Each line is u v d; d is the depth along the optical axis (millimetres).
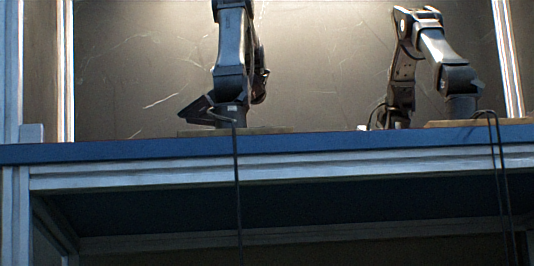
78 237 2350
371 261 2542
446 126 1660
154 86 2554
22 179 1552
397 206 2242
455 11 2713
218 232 2408
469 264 2564
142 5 2615
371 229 2464
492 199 2238
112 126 2511
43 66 2212
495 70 2676
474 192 2125
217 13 1904
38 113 2093
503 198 2235
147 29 2597
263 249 2524
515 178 1991
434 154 1641
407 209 2297
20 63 1620
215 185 1614
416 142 1633
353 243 2551
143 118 2527
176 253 2500
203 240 2409
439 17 2016
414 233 2463
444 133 1643
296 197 2031
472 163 1644
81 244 2373
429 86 2641
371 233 2451
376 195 2076
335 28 2658
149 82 2556
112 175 1580
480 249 2578
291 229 2431
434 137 1639
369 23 2674
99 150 1569
